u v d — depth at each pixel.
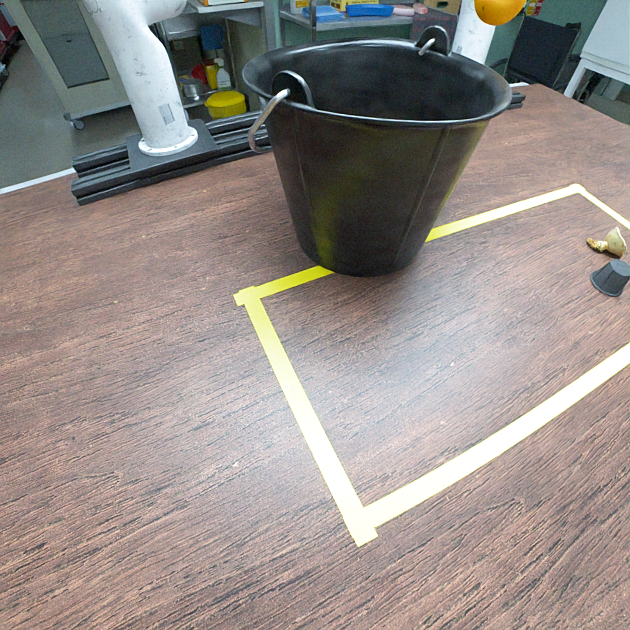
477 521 0.322
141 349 0.442
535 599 0.278
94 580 0.286
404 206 0.385
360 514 0.329
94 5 0.447
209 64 2.402
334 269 0.517
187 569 0.296
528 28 2.052
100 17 0.461
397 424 0.387
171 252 0.551
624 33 1.391
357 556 0.306
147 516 0.323
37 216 0.619
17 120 2.967
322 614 0.276
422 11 1.565
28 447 0.359
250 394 0.408
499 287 0.510
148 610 0.274
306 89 0.276
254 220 0.597
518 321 0.472
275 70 0.413
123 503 0.329
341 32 1.808
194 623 0.270
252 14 1.630
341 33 1.812
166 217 0.605
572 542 0.305
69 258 0.546
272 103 0.289
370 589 0.288
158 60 0.534
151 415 0.389
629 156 0.795
